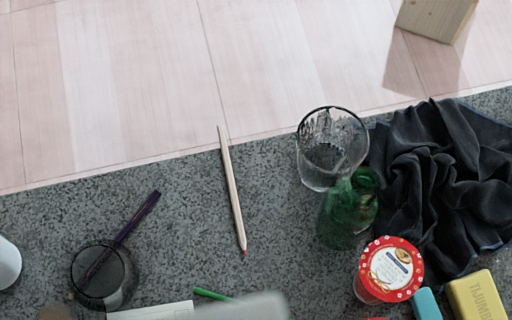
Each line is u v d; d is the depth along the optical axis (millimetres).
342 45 1908
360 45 1908
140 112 1828
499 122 832
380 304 748
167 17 1944
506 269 762
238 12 1950
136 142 1794
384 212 771
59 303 719
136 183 804
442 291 753
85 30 1929
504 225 764
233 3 1962
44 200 796
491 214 769
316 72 1874
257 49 1902
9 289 754
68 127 1811
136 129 1808
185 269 764
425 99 1843
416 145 786
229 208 792
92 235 779
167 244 776
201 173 809
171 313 739
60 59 1892
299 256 770
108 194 799
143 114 1825
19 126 1814
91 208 792
